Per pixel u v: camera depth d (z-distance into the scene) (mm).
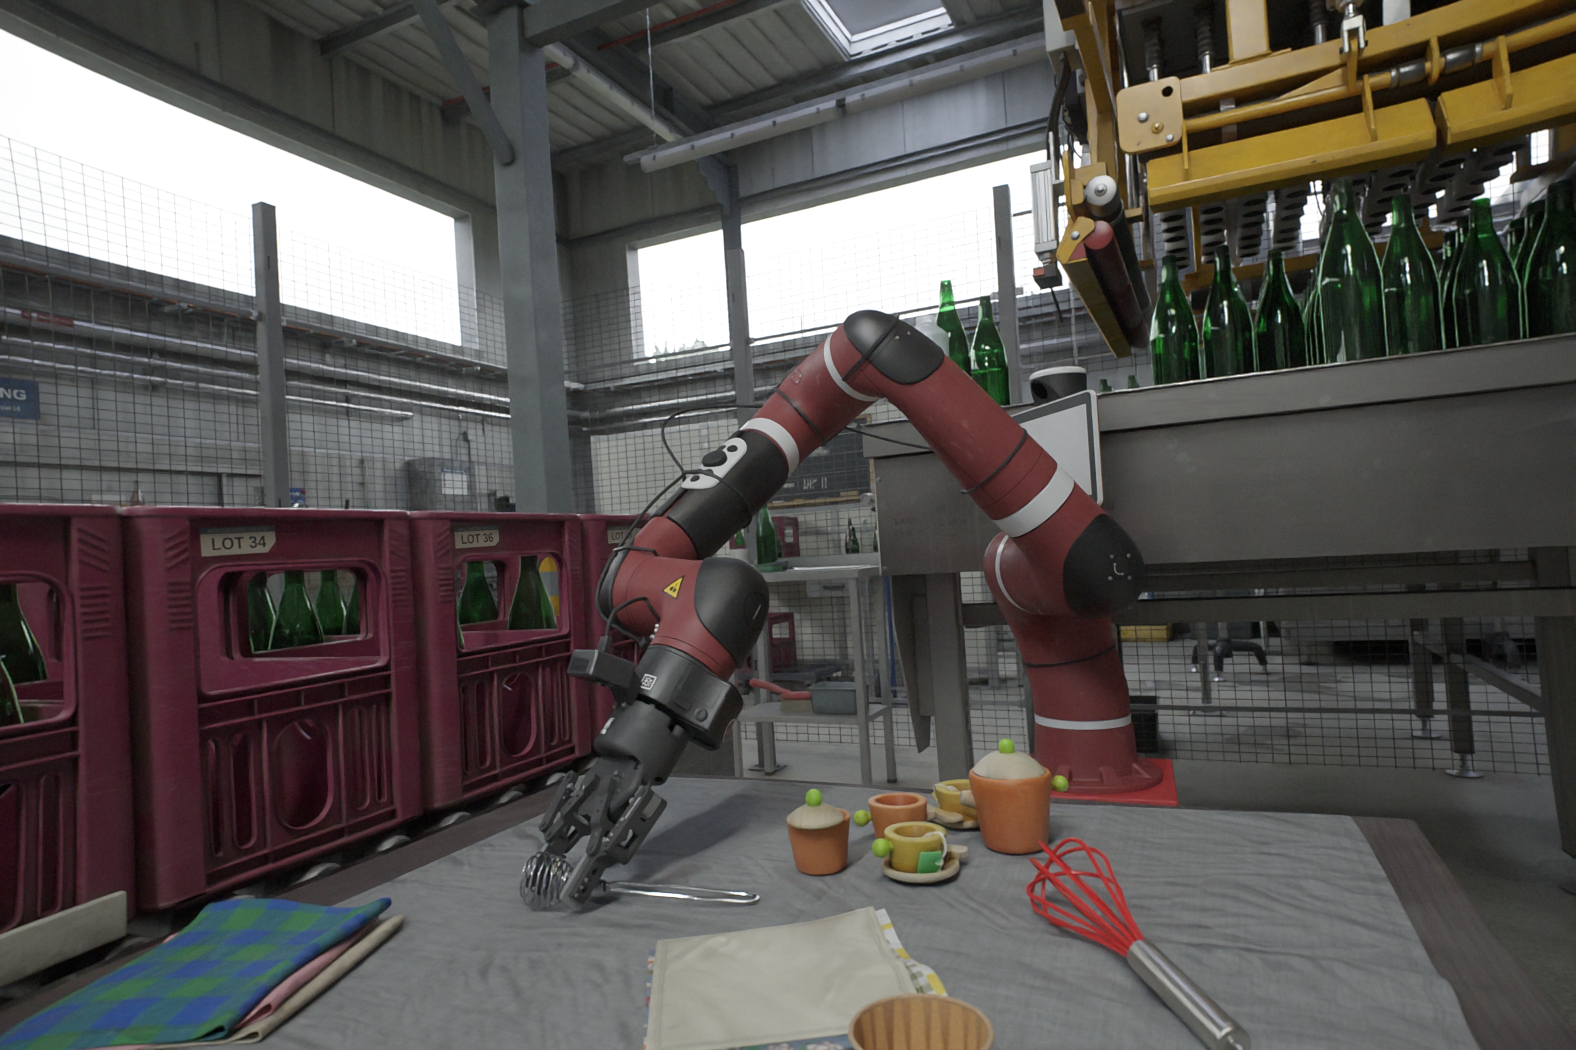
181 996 611
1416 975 548
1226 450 1401
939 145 8876
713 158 9626
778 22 8028
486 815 1062
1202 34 1760
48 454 5816
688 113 9211
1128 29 1834
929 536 1601
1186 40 1889
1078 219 1923
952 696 1767
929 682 1797
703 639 842
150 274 6495
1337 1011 528
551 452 4053
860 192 9440
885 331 1072
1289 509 1366
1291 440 1364
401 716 1015
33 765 705
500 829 1001
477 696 1156
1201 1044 499
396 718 1009
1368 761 3466
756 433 1118
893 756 3534
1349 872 732
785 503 6069
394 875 872
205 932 719
